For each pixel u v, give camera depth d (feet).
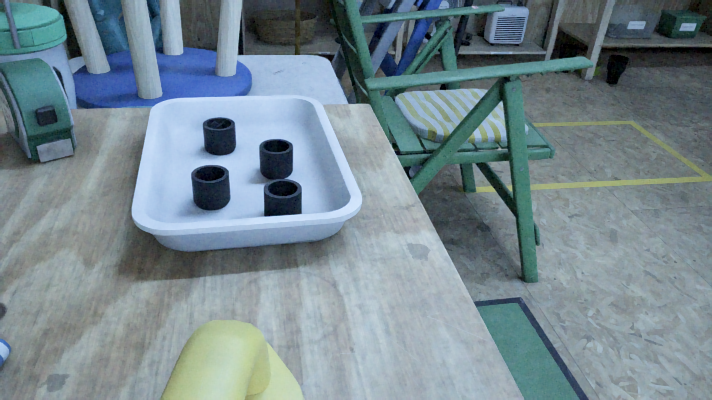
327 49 10.359
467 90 5.916
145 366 0.962
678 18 11.148
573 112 9.505
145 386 0.927
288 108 1.749
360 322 1.079
